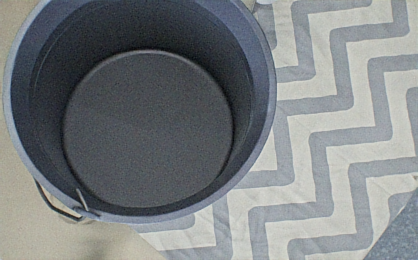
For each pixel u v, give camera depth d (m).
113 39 1.555
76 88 1.590
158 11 1.487
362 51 1.610
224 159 1.571
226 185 1.335
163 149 1.574
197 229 1.555
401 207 1.573
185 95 1.590
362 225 1.556
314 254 1.548
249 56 1.401
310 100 1.595
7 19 1.618
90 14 1.455
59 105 1.556
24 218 1.557
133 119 1.583
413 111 1.592
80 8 1.425
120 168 1.568
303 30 1.616
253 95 1.402
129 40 1.574
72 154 1.571
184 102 1.588
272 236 1.553
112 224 1.556
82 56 1.545
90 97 1.589
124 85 1.593
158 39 1.575
